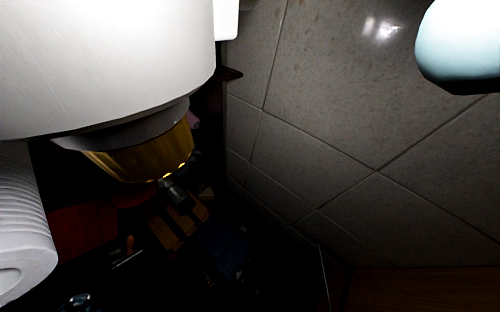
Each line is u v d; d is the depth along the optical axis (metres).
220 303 1.600
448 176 0.164
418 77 0.137
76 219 0.295
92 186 0.297
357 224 0.314
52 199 0.248
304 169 0.326
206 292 1.652
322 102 0.218
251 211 0.731
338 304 0.381
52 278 1.089
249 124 0.359
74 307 0.278
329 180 0.297
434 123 0.148
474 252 0.185
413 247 0.251
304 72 0.209
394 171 0.204
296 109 0.254
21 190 0.095
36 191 0.107
